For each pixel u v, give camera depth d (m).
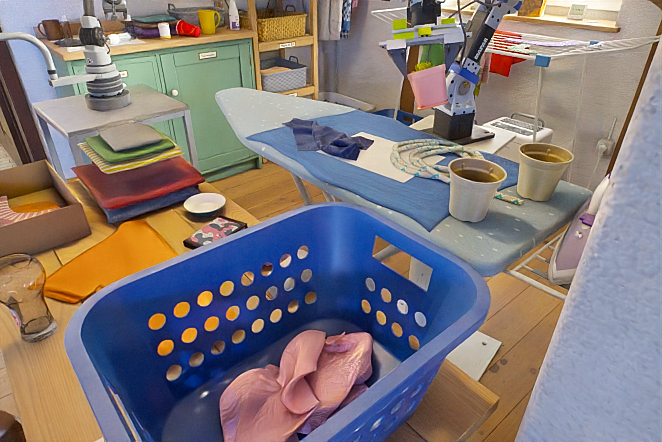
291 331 0.739
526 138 2.214
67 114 1.832
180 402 0.627
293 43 2.902
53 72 1.723
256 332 0.693
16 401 0.633
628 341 0.322
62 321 0.767
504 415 1.454
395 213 0.788
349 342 0.679
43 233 0.930
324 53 3.643
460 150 0.990
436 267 0.605
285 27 2.842
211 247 0.610
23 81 2.409
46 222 0.925
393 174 0.919
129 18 2.295
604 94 2.302
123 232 0.984
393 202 0.818
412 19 0.997
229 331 0.659
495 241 0.714
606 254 0.313
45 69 2.452
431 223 0.756
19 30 2.312
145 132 1.109
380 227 0.671
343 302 0.755
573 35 2.320
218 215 1.071
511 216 0.781
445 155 1.004
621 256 0.306
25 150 2.702
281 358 0.645
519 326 1.795
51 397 0.638
